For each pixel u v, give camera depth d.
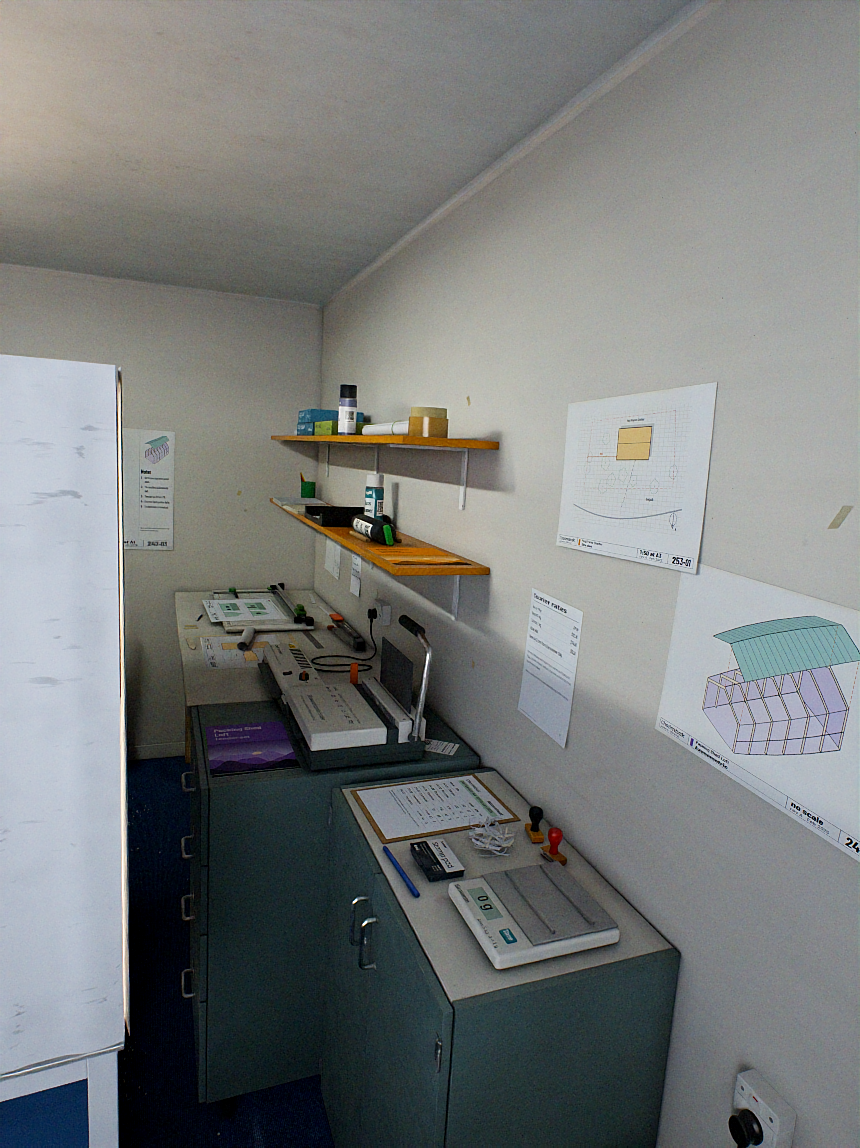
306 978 1.773
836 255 0.884
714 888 1.082
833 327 0.888
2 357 0.859
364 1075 1.385
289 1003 1.768
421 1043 1.082
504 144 1.630
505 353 1.726
